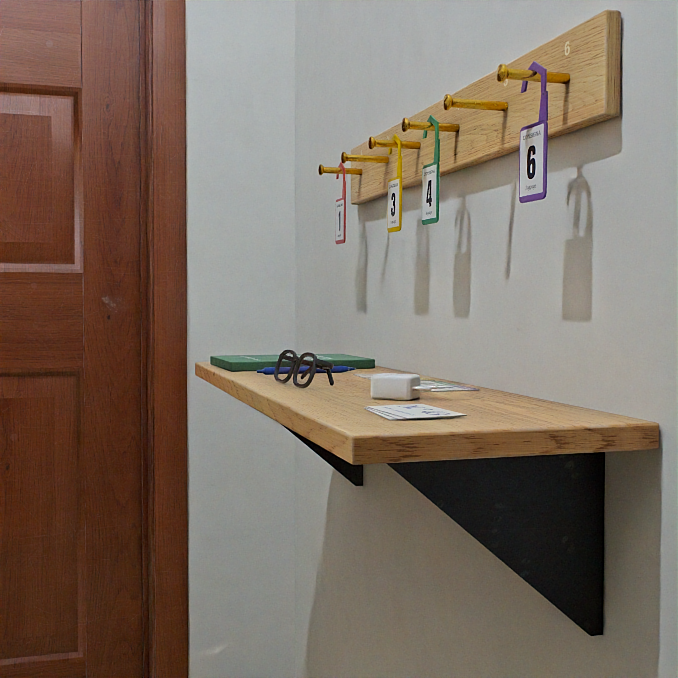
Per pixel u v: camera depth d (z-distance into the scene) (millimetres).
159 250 1787
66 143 1855
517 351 948
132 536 1911
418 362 1218
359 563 1476
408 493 1259
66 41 1839
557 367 871
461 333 1084
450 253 1113
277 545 1889
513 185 954
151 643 1835
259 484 1873
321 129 1676
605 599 796
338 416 749
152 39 1772
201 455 1836
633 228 752
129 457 1903
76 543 1890
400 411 760
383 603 1364
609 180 784
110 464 1893
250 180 1846
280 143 1861
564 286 857
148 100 1797
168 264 1792
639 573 748
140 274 1893
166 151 1783
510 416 751
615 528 780
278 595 1893
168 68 1779
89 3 1849
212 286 1831
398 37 1282
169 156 1785
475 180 1043
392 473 1321
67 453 1876
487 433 672
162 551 1809
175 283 1798
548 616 891
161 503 1805
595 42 772
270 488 1880
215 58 1817
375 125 1381
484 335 1024
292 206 1873
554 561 780
